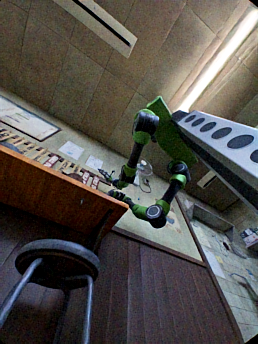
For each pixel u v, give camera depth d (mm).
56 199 747
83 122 2009
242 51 1584
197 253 1373
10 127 1280
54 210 790
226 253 1680
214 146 454
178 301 890
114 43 1548
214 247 1635
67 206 772
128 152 2237
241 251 1951
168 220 1533
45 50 1605
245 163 341
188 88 1774
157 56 1617
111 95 1828
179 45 1566
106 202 752
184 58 1623
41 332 511
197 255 1349
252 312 1168
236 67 1659
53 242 420
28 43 1576
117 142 2155
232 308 1088
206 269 1264
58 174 683
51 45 1582
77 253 424
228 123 493
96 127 2043
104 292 710
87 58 1636
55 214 806
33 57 1639
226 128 480
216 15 1441
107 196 758
